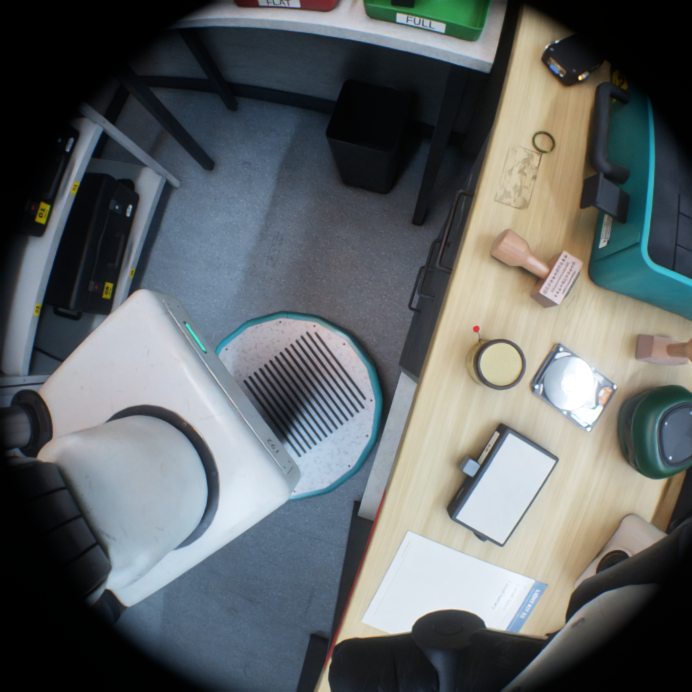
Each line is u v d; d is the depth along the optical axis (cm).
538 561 39.8
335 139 102.0
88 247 106.2
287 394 107.4
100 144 135.7
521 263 37.9
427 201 109.3
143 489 26.7
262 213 135.1
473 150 127.5
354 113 118.0
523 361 36.0
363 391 106.7
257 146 135.5
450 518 37.9
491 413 40.2
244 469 34.2
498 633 7.2
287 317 107.9
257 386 107.8
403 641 7.6
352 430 106.7
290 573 133.3
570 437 39.8
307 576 133.0
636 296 37.8
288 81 120.9
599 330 39.8
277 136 135.2
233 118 136.1
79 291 106.7
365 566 40.7
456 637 7.4
